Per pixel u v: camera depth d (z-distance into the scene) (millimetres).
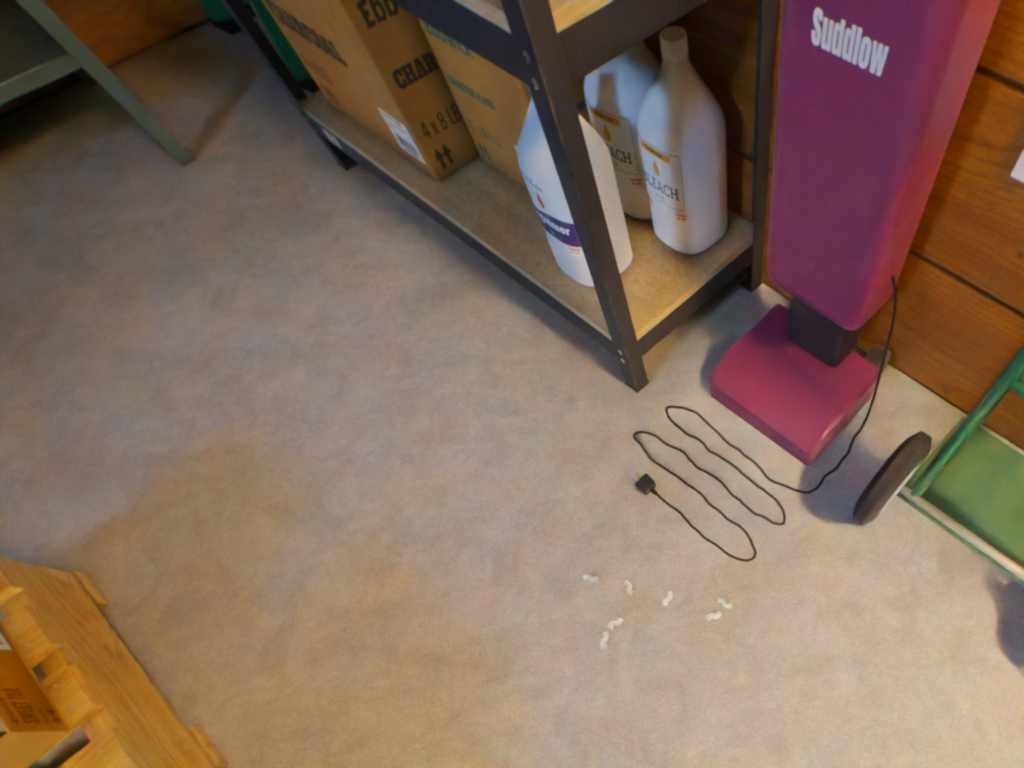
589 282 900
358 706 789
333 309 1065
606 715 785
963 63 464
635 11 532
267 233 1141
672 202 847
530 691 797
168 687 799
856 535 889
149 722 723
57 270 1102
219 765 747
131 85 1326
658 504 910
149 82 1331
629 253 912
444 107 937
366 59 832
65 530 891
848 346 870
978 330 824
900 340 950
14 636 705
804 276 724
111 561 872
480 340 1037
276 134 1259
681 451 942
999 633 830
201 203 1174
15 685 655
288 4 875
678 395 991
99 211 1165
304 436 958
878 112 492
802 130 559
